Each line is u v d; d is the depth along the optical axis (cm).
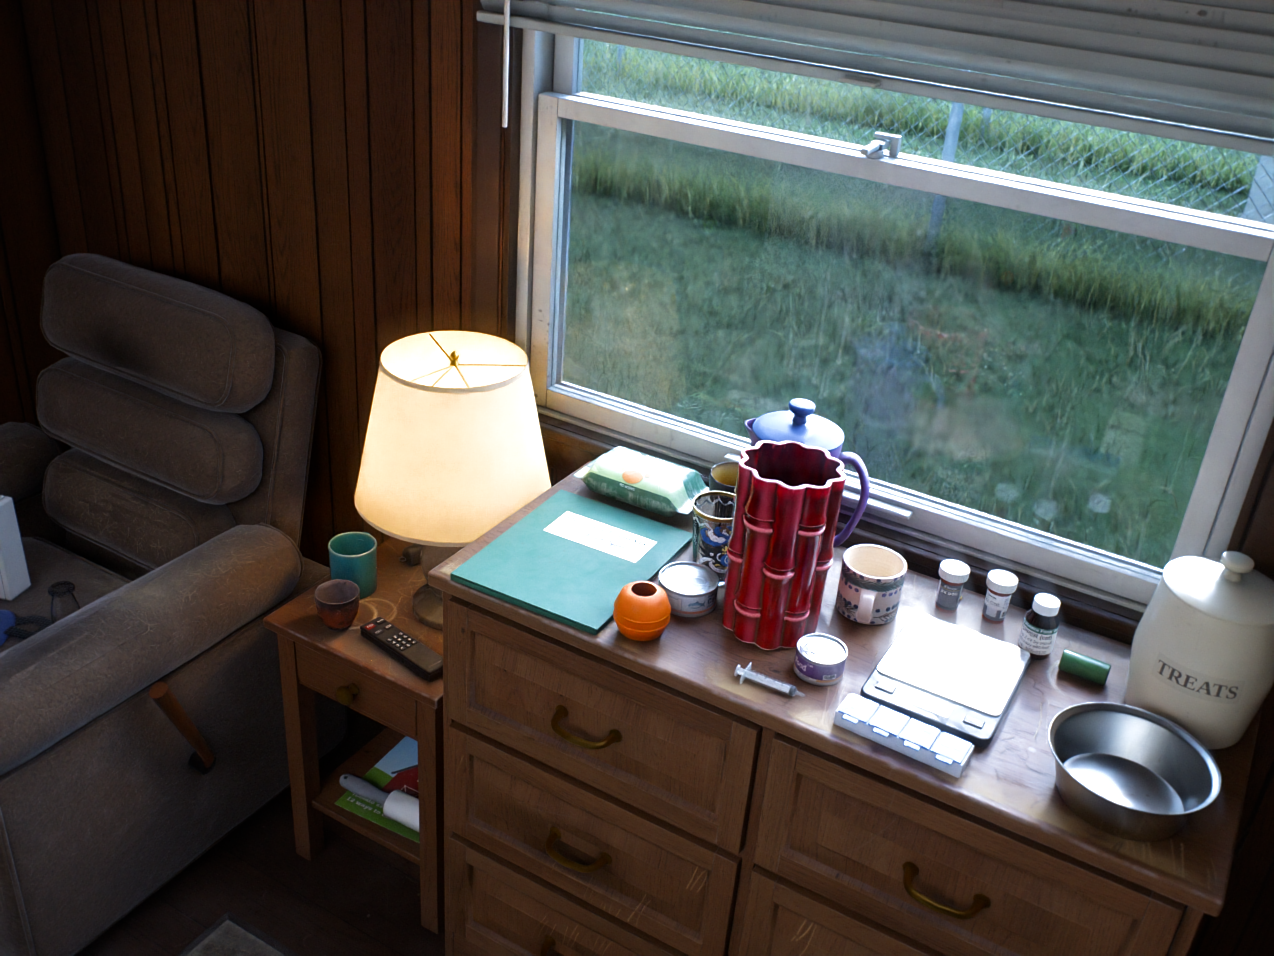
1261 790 170.1
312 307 231.3
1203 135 139.0
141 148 239.1
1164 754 144.4
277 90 214.9
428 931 220.1
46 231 261.3
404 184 208.1
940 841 146.1
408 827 222.6
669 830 169.3
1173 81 139.9
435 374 206.1
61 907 196.0
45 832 188.0
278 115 217.0
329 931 218.6
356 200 215.2
